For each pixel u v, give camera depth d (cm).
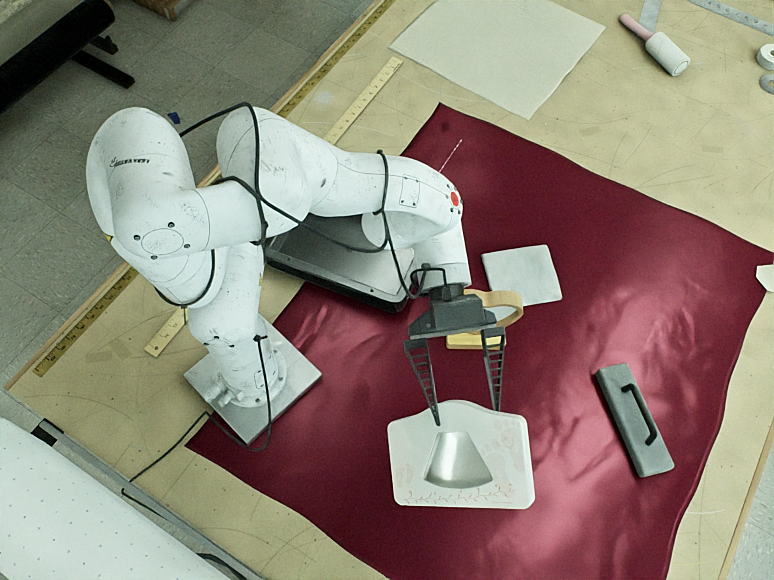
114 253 235.0
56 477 86.5
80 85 273.7
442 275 90.3
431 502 91.6
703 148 146.9
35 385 117.2
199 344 121.6
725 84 156.6
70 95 270.9
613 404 115.0
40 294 226.5
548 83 155.4
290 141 68.3
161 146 64.9
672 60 154.4
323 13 298.0
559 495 109.8
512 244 133.5
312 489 109.4
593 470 111.9
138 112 67.2
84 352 120.4
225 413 113.5
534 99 152.9
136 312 124.5
